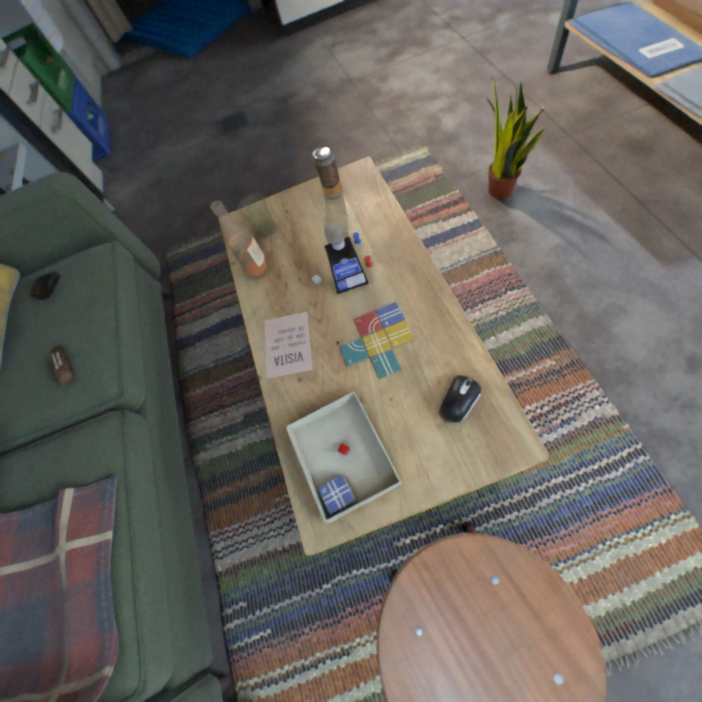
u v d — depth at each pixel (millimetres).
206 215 1729
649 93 1564
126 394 913
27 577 718
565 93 1653
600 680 497
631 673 820
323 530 676
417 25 2103
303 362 829
